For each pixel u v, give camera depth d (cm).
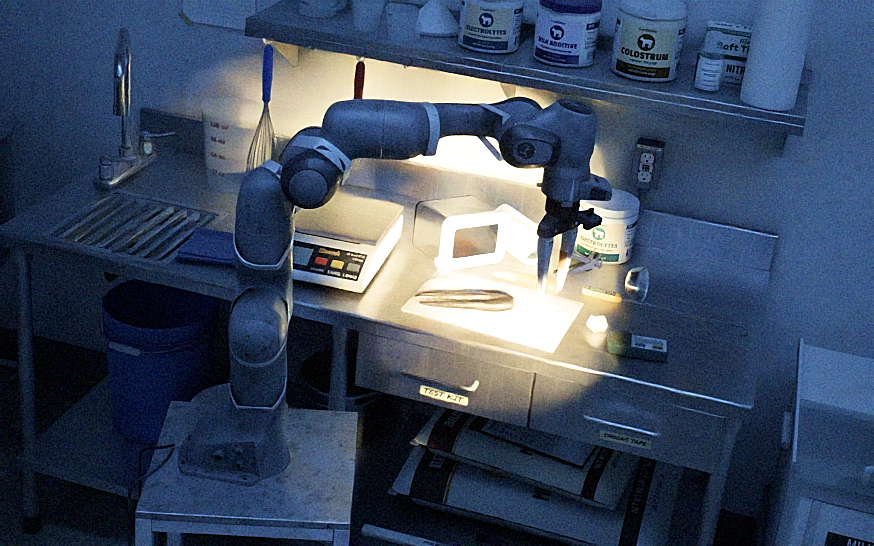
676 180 315.2
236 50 339.1
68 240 292.4
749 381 261.8
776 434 330.6
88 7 348.1
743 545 344.4
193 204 318.4
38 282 386.0
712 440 258.6
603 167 319.7
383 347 274.5
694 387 257.4
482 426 316.4
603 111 314.7
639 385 258.4
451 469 313.3
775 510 288.9
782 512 267.5
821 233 308.9
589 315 282.6
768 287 317.6
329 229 288.8
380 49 296.0
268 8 314.2
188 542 331.4
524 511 305.1
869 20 288.8
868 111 295.7
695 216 316.9
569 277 299.8
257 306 229.5
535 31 293.7
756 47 272.8
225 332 371.7
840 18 290.5
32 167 372.0
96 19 348.6
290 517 233.8
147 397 324.5
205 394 322.6
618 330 270.4
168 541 276.3
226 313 369.3
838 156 301.3
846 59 293.2
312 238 289.1
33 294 388.2
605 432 265.3
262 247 226.7
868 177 300.9
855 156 300.1
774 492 303.9
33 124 366.7
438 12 306.1
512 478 309.9
